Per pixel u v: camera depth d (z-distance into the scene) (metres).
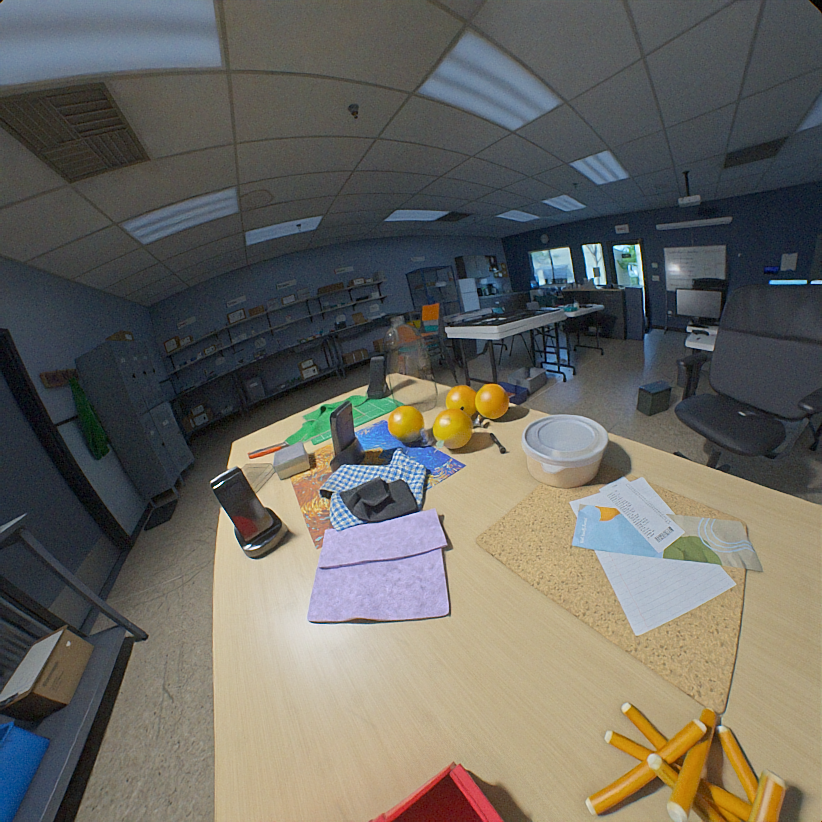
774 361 0.421
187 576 1.100
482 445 0.523
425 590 0.261
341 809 0.063
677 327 3.543
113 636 0.516
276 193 1.933
